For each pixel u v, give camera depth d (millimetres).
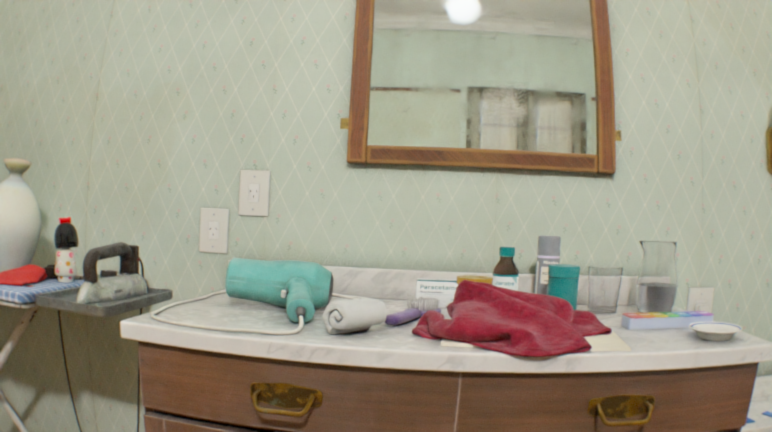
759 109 1174
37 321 1362
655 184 1204
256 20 1309
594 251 1217
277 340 755
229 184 1305
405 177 1264
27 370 1366
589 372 722
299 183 1288
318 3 1294
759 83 1174
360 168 1274
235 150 1305
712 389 699
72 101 1361
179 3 1333
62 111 1364
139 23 1345
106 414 1333
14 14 1402
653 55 1208
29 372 1365
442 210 1254
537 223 1232
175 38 1331
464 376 740
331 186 1280
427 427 743
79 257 1347
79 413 1344
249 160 1301
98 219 1342
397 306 1120
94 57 1357
